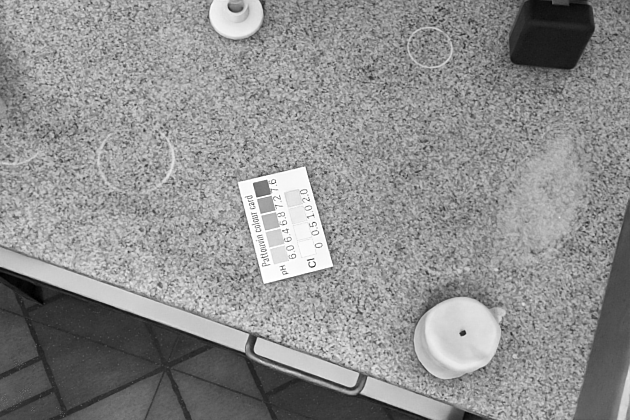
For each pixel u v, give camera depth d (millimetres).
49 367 1697
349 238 913
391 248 912
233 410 1691
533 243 922
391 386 1306
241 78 959
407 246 914
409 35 984
